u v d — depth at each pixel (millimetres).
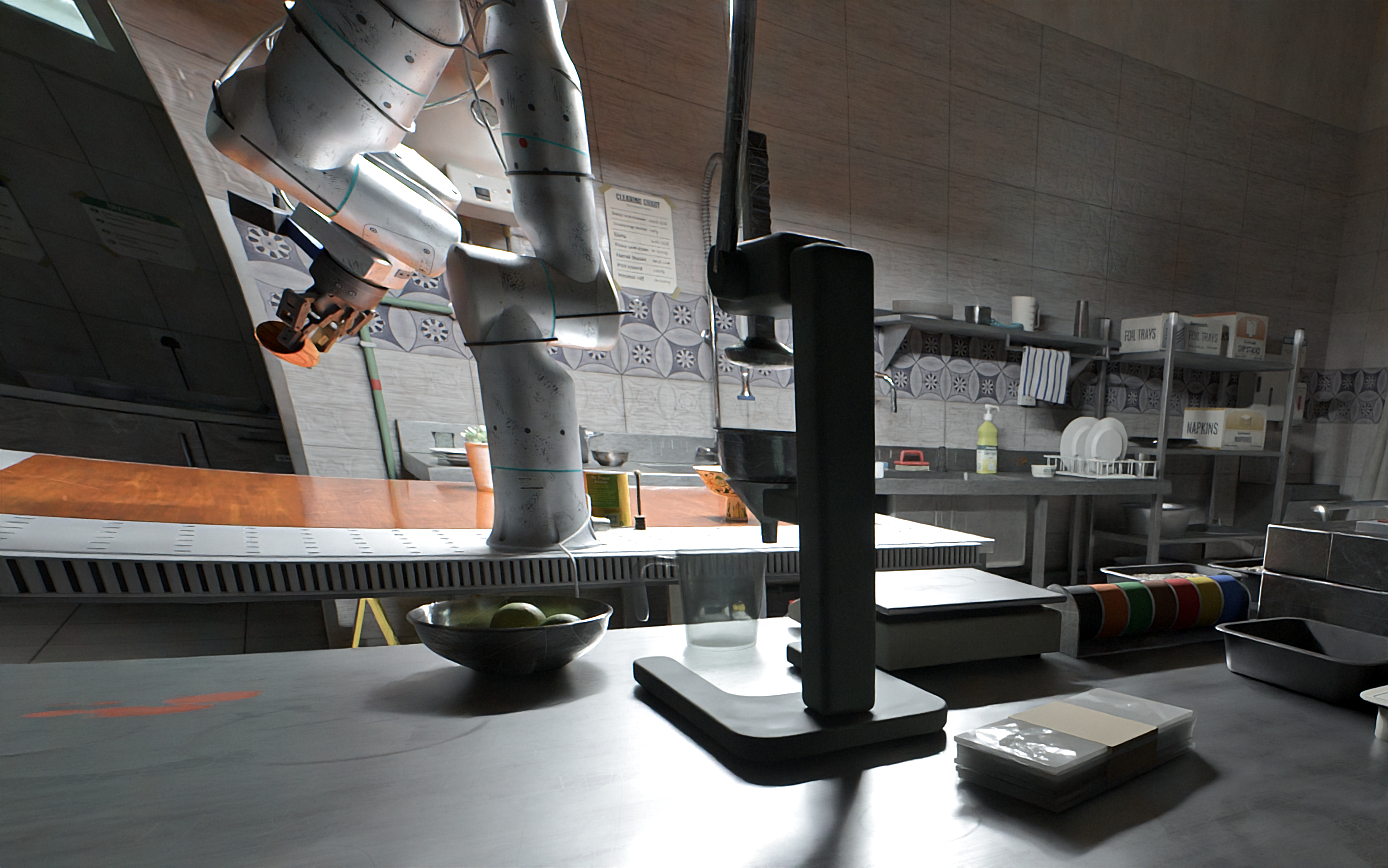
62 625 4380
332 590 1332
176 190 5206
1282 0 4864
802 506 660
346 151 1439
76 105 5075
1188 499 5295
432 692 772
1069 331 4562
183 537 1391
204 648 4140
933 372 4187
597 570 1512
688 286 3534
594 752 657
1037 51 4145
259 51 2888
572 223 1453
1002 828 563
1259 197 5078
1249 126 4926
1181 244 4843
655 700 778
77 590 1226
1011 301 4338
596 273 1499
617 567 1525
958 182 4060
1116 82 4407
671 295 3508
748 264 667
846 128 3743
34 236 5070
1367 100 5346
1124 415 4882
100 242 5137
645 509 2161
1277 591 1079
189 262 5245
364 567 1342
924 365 4154
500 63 1391
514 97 1398
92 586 1228
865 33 3715
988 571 4603
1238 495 5488
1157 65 4517
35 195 5058
